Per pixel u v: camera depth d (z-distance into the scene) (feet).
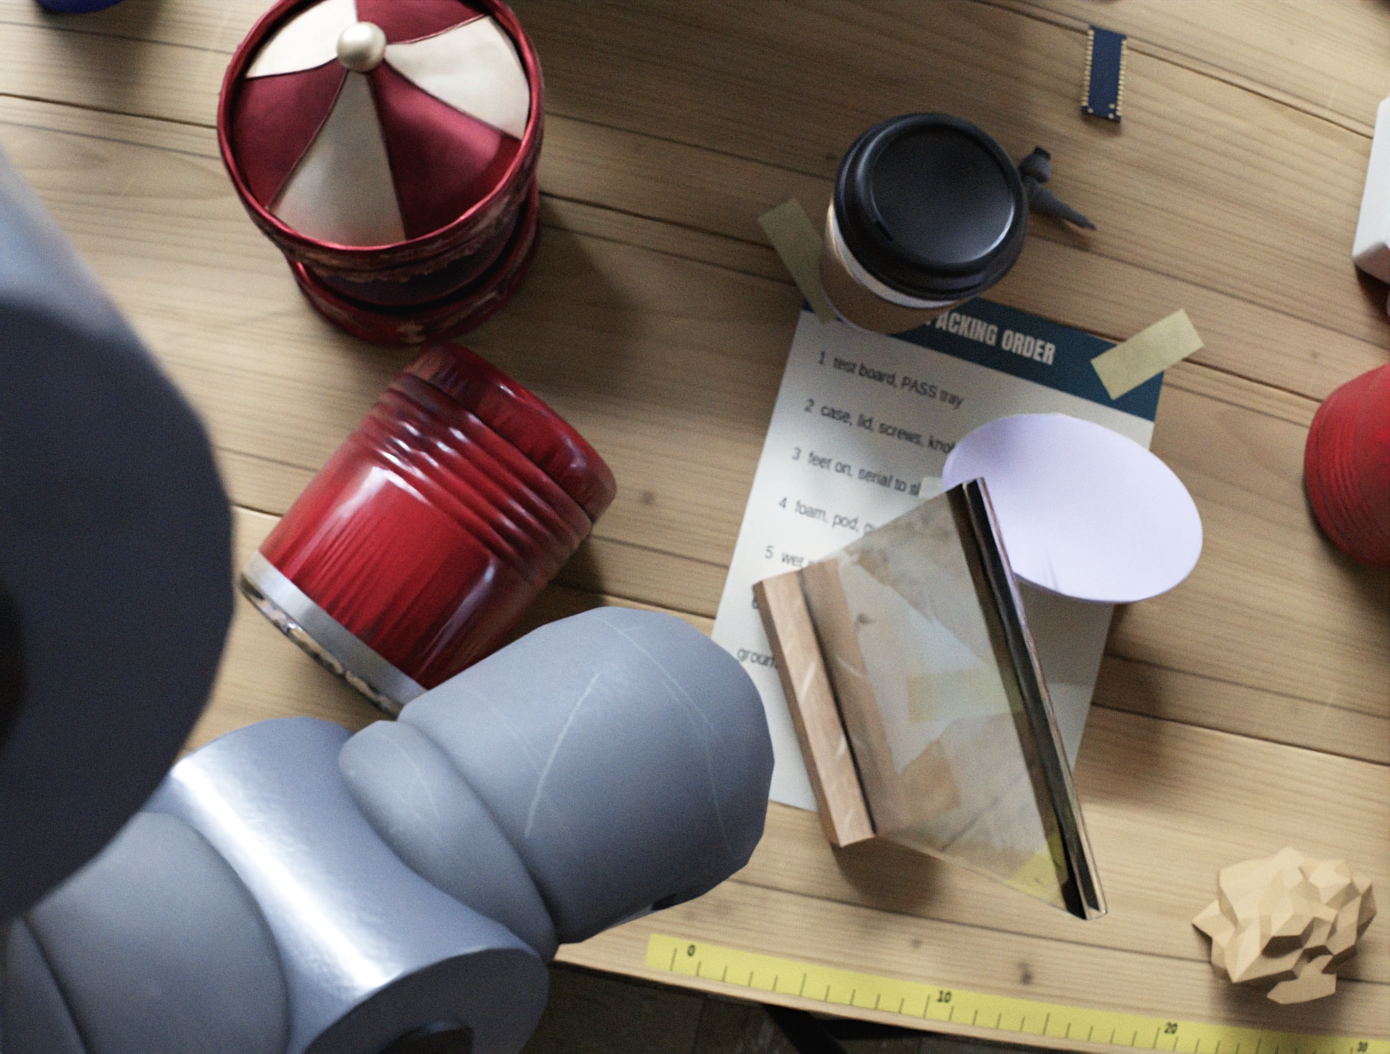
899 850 1.764
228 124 1.398
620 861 0.247
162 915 0.206
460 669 1.543
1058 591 1.627
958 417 1.831
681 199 1.836
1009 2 1.912
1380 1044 1.785
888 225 1.485
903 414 1.826
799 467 1.806
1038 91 1.899
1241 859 1.799
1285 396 1.879
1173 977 1.773
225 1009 0.203
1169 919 1.782
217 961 0.206
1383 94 1.957
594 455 1.556
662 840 0.251
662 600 1.775
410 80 1.329
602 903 0.246
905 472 1.817
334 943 0.217
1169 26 1.932
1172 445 1.855
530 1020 0.251
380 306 1.675
